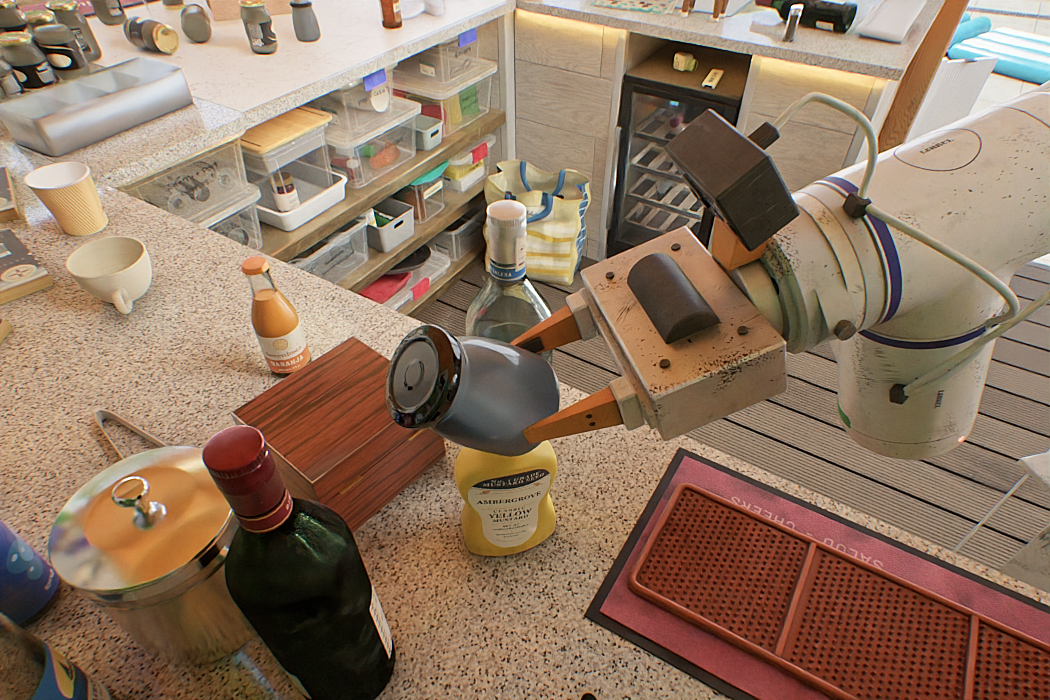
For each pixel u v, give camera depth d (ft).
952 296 1.258
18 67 4.550
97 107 4.219
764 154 0.993
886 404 1.530
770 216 1.067
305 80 5.141
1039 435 6.556
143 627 1.663
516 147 8.227
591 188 8.014
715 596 2.013
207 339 2.889
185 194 4.745
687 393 1.153
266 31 5.421
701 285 1.288
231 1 6.140
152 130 4.445
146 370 2.741
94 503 1.642
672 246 1.387
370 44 5.782
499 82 7.560
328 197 5.980
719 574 2.067
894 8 6.115
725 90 6.561
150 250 3.392
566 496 2.305
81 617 1.964
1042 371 7.239
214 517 1.635
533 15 7.008
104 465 2.377
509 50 7.312
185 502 1.646
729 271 1.275
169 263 3.309
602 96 7.166
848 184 1.212
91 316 2.995
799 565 2.093
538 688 1.831
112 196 3.791
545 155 8.066
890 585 2.046
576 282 8.347
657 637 1.931
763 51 5.938
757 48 5.949
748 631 1.933
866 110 5.874
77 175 3.474
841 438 6.502
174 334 2.911
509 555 2.134
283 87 5.030
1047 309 8.050
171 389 2.662
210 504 1.656
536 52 7.260
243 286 3.175
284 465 1.997
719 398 1.187
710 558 2.095
